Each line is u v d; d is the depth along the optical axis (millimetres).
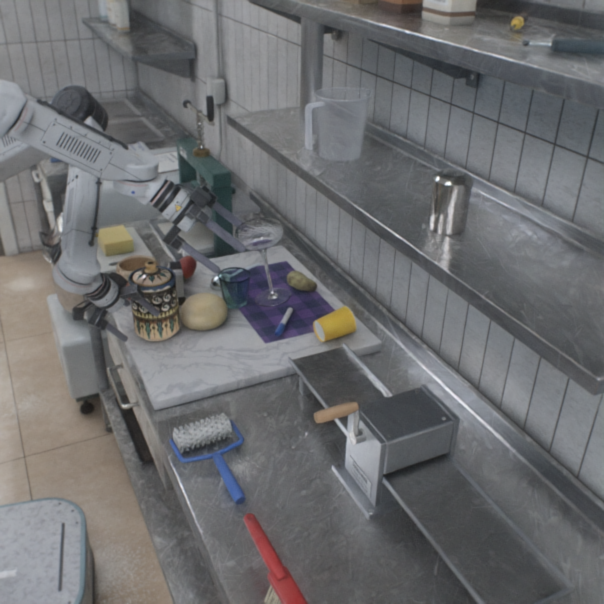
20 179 4081
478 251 1163
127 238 2230
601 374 859
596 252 1155
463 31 1063
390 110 1680
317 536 1259
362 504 1311
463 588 1166
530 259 1139
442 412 1310
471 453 1455
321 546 1239
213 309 1791
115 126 3549
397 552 1229
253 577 1180
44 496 2531
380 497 1302
